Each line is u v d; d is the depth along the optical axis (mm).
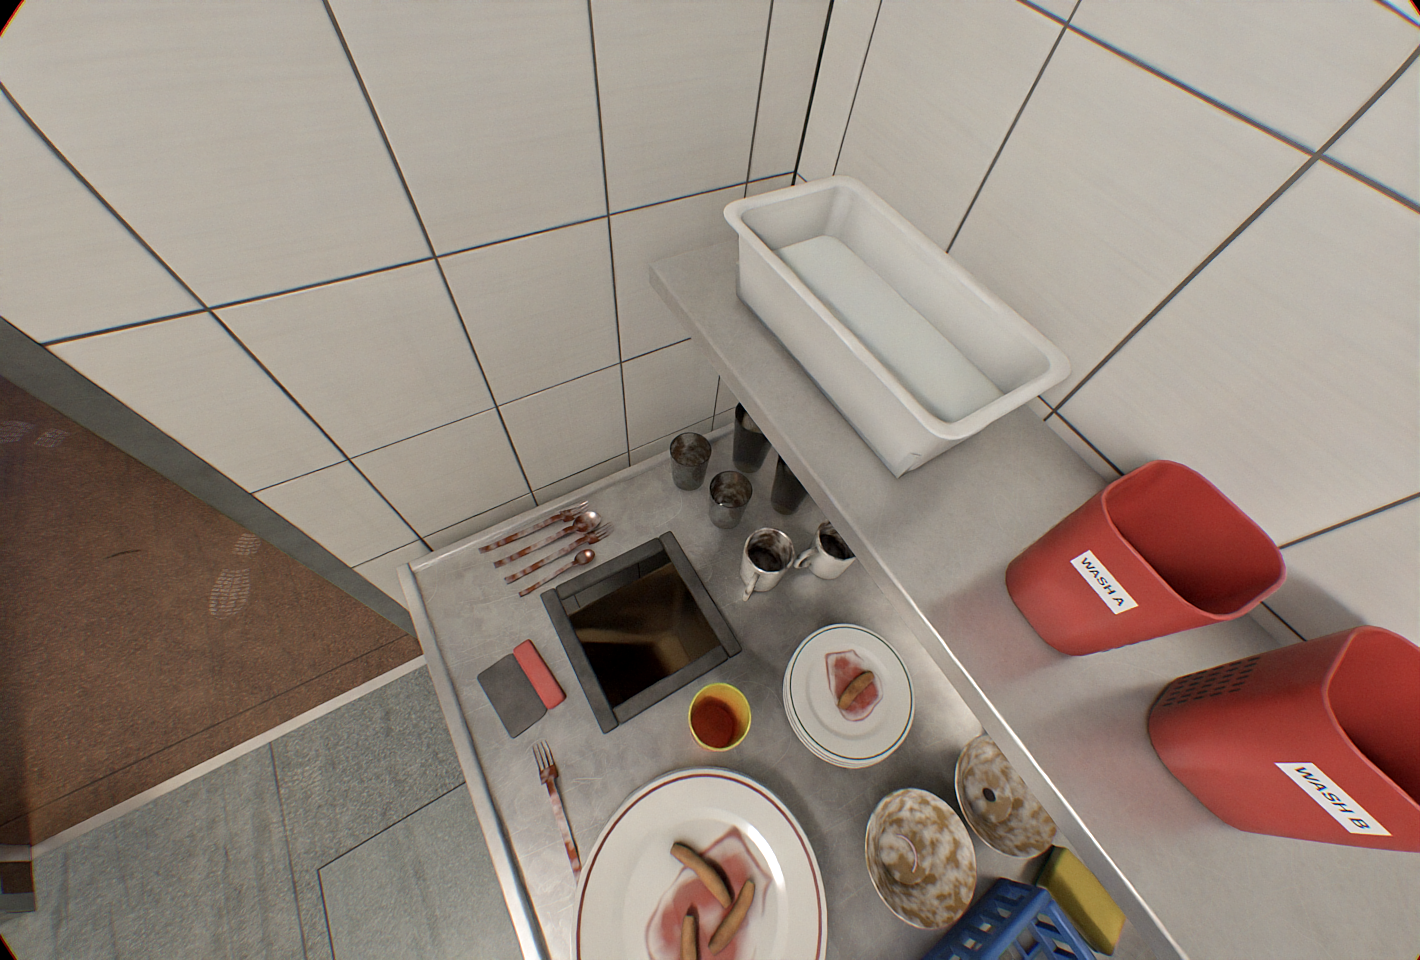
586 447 961
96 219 402
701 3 500
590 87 505
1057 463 518
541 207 571
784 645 847
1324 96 313
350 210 479
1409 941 340
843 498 469
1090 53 397
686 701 787
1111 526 327
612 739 750
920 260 522
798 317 497
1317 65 311
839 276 564
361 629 1599
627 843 660
